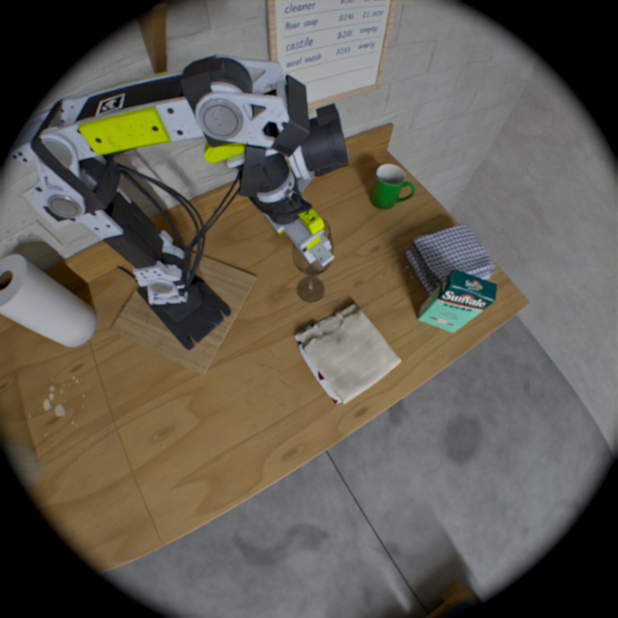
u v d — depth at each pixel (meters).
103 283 0.710
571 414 1.448
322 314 0.694
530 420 1.437
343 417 0.603
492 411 1.456
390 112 0.829
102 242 0.653
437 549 1.200
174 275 0.522
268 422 0.595
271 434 0.586
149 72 0.441
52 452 0.547
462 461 1.358
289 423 0.596
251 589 1.121
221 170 0.695
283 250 0.763
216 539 1.200
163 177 0.625
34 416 0.574
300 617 1.077
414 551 1.198
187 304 0.631
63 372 0.617
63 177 0.288
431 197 0.853
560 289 1.351
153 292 0.551
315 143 0.315
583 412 1.451
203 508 0.527
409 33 0.621
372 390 0.627
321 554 1.191
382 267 0.750
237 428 0.589
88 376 0.617
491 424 1.429
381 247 0.775
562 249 1.253
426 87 0.805
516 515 1.251
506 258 1.570
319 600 1.111
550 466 1.341
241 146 0.315
